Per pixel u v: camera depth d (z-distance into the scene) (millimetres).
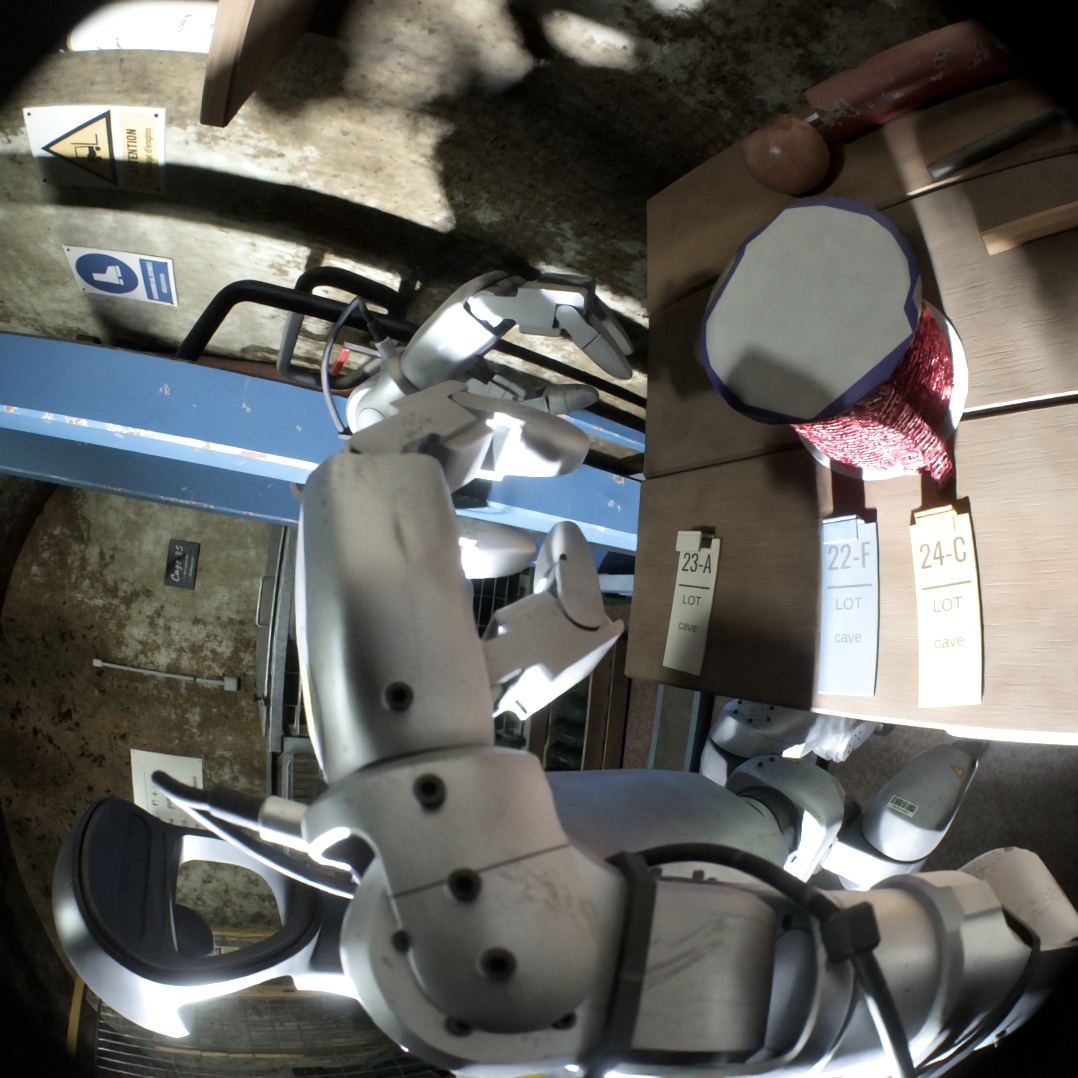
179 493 752
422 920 66
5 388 264
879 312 175
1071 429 148
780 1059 53
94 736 1813
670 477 423
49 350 290
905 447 220
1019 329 173
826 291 199
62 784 1639
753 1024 61
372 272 724
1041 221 134
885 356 173
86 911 101
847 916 67
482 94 375
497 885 72
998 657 179
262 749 2330
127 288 680
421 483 121
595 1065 53
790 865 367
